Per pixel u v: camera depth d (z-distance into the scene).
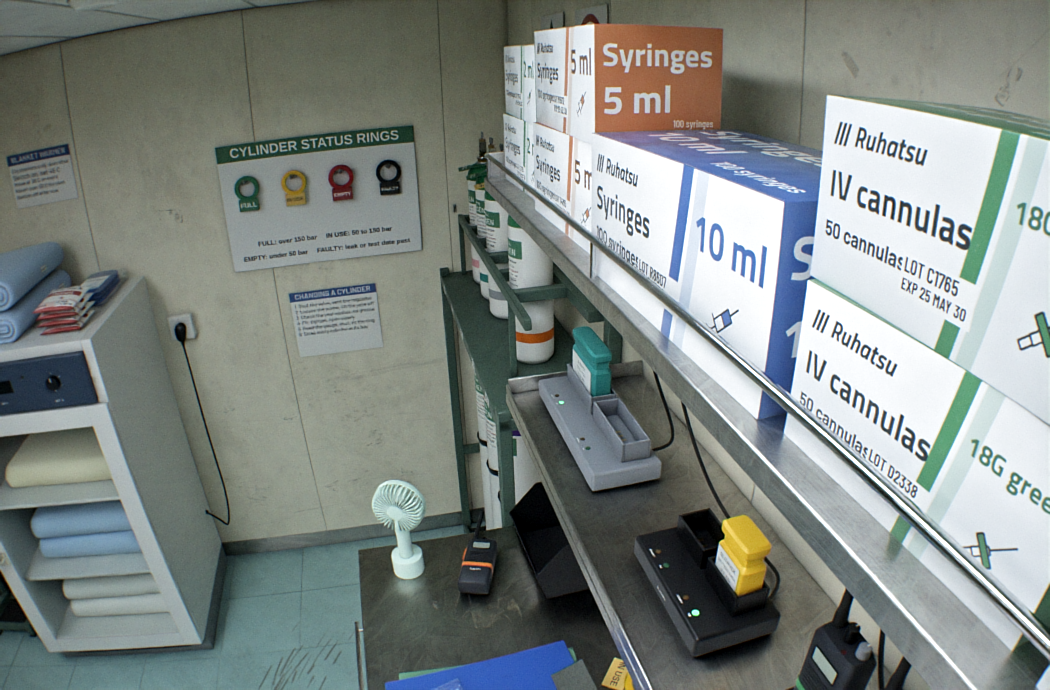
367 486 2.545
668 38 0.569
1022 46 0.392
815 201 0.324
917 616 0.227
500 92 2.078
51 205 1.833
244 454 2.361
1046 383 0.186
